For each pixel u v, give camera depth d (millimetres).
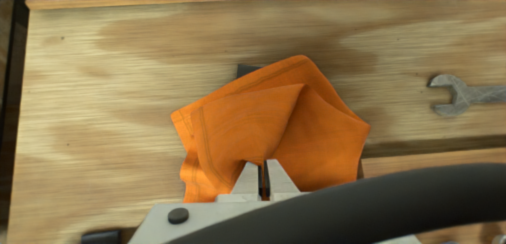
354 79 251
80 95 241
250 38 257
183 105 241
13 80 765
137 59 249
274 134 171
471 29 265
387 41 260
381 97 248
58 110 238
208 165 174
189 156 212
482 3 271
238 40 256
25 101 238
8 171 802
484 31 265
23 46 589
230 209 79
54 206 221
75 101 240
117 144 233
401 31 262
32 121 235
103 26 255
